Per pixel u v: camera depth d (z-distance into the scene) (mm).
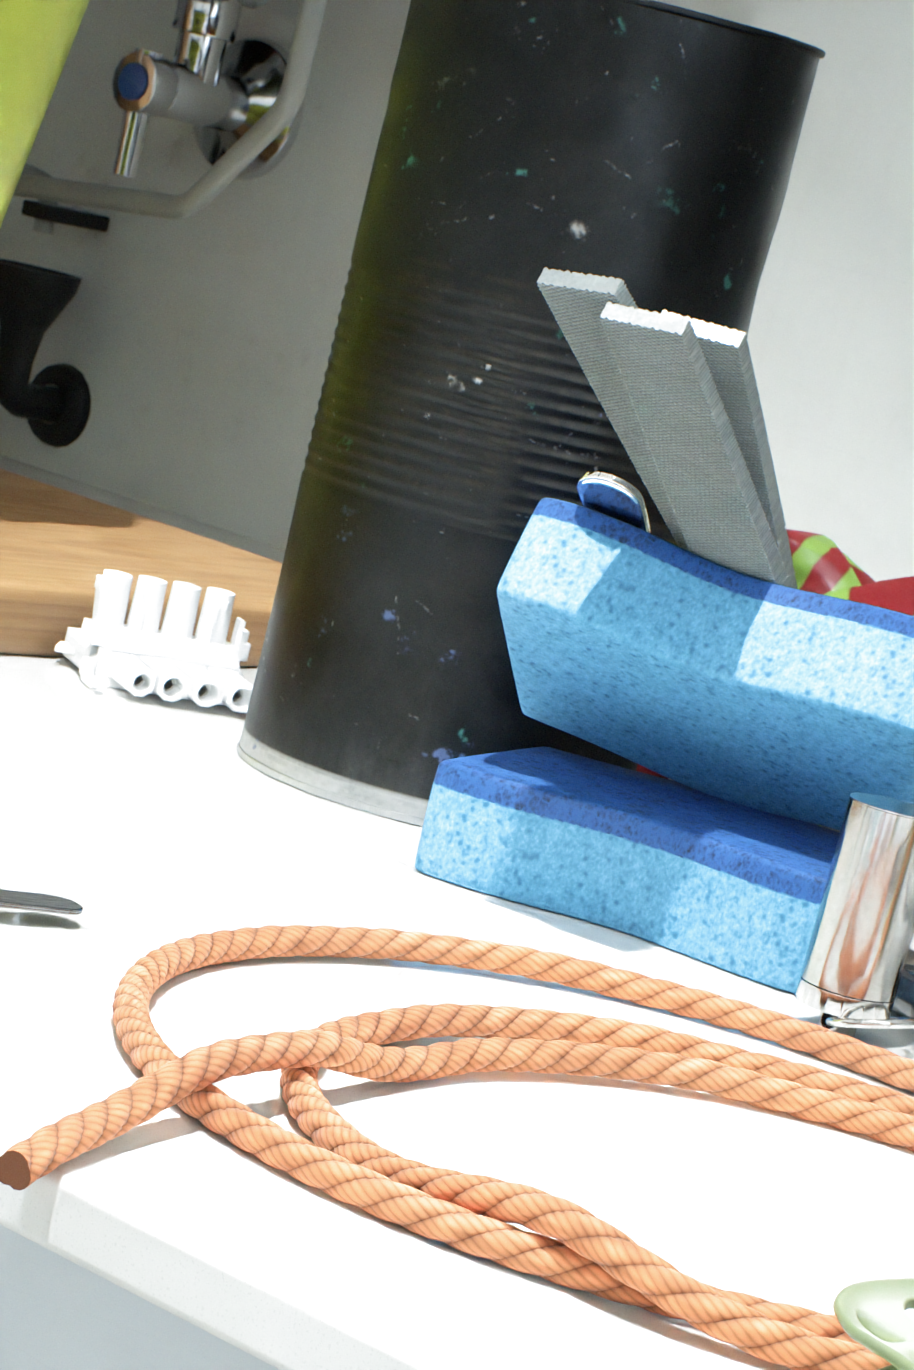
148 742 891
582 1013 709
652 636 783
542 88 825
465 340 841
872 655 768
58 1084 573
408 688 858
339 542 865
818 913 739
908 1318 489
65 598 978
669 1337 518
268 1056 577
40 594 971
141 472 1410
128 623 959
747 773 818
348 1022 631
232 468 1380
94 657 954
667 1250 561
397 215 851
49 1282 584
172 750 888
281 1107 590
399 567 855
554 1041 648
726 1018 722
